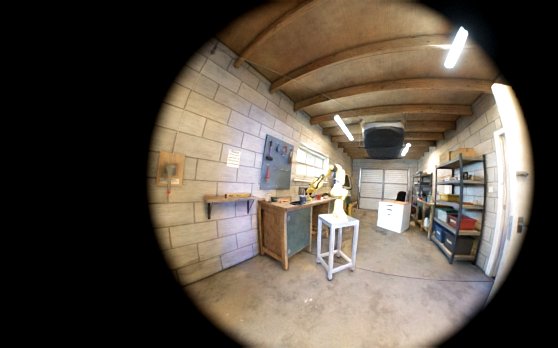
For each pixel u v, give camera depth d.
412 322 0.584
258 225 1.462
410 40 0.718
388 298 0.875
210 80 0.725
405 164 5.193
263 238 1.450
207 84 0.713
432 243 1.982
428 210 3.234
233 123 1.071
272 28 0.604
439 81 1.095
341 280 1.159
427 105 1.653
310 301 0.830
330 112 2.353
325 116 2.421
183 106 0.579
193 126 0.696
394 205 2.910
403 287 0.998
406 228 2.933
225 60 0.784
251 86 1.173
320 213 2.460
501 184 0.886
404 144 3.382
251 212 1.370
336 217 1.373
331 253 1.165
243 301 0.656
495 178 0.997
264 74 1.268
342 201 1.432
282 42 0.856
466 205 1.270
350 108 2.169
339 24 0.706
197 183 0.781
